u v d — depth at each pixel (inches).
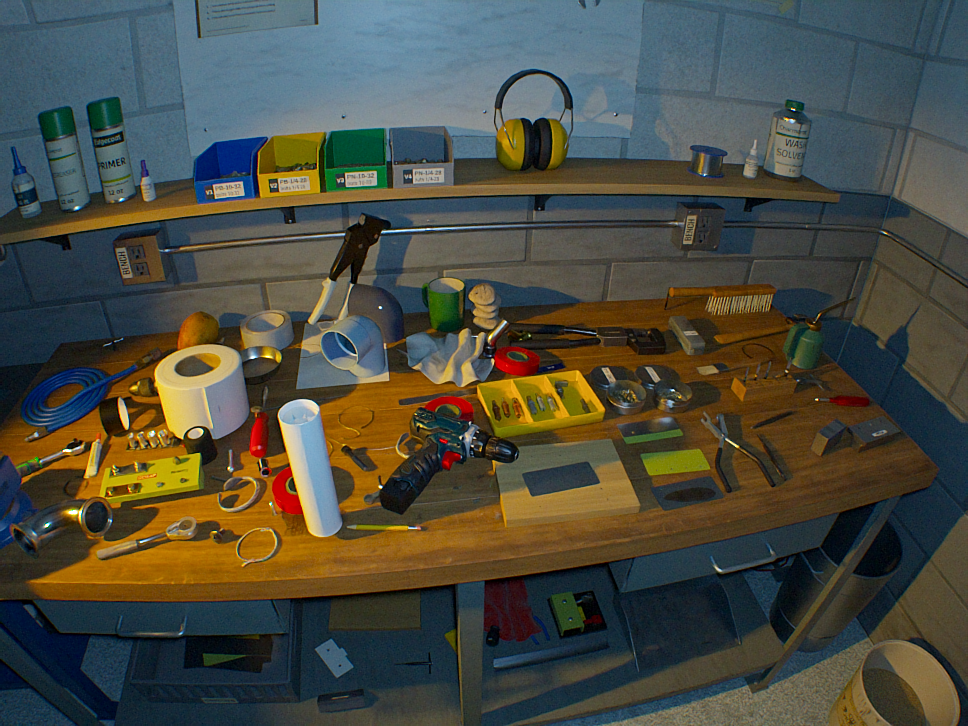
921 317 52.14
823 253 56.99
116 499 29.94
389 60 38.87
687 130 47.10
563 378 43.14
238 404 36.85
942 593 48.90
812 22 42.61
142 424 37.30
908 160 50.91
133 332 47.64
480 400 40.82
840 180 52.26
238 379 36.49
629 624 56.24
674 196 50.48
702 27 42.03
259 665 49.90
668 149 47.84
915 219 51.34
